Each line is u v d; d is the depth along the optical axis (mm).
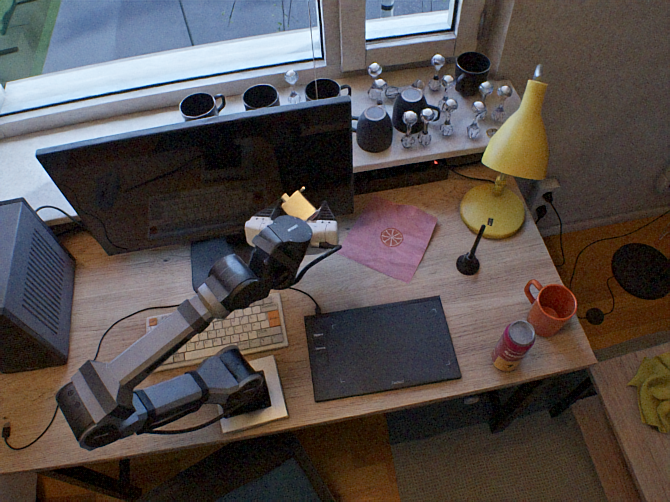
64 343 1084
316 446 1678
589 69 1360
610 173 1803
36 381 1066
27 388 1057
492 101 1296
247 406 979
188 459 1665
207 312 694
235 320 1108
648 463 1209
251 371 902
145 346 681
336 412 1016
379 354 1067
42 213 1156
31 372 1077
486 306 1127
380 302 1142
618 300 1914
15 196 1188
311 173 996
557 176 1759
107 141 837
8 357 1008
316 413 1016
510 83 1331
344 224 1256
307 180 1011
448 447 1655
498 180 1215
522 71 1328
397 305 1126
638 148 1706
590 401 1566
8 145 1283
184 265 1210
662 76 1427
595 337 1840
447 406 1725
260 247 698
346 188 1054
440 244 1216
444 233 1232
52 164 849
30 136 1296
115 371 669
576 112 1499
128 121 1306
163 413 783
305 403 1028
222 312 698
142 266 1213
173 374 1068
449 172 1332
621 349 1801
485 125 1251
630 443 1238
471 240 1219
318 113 872
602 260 2011
